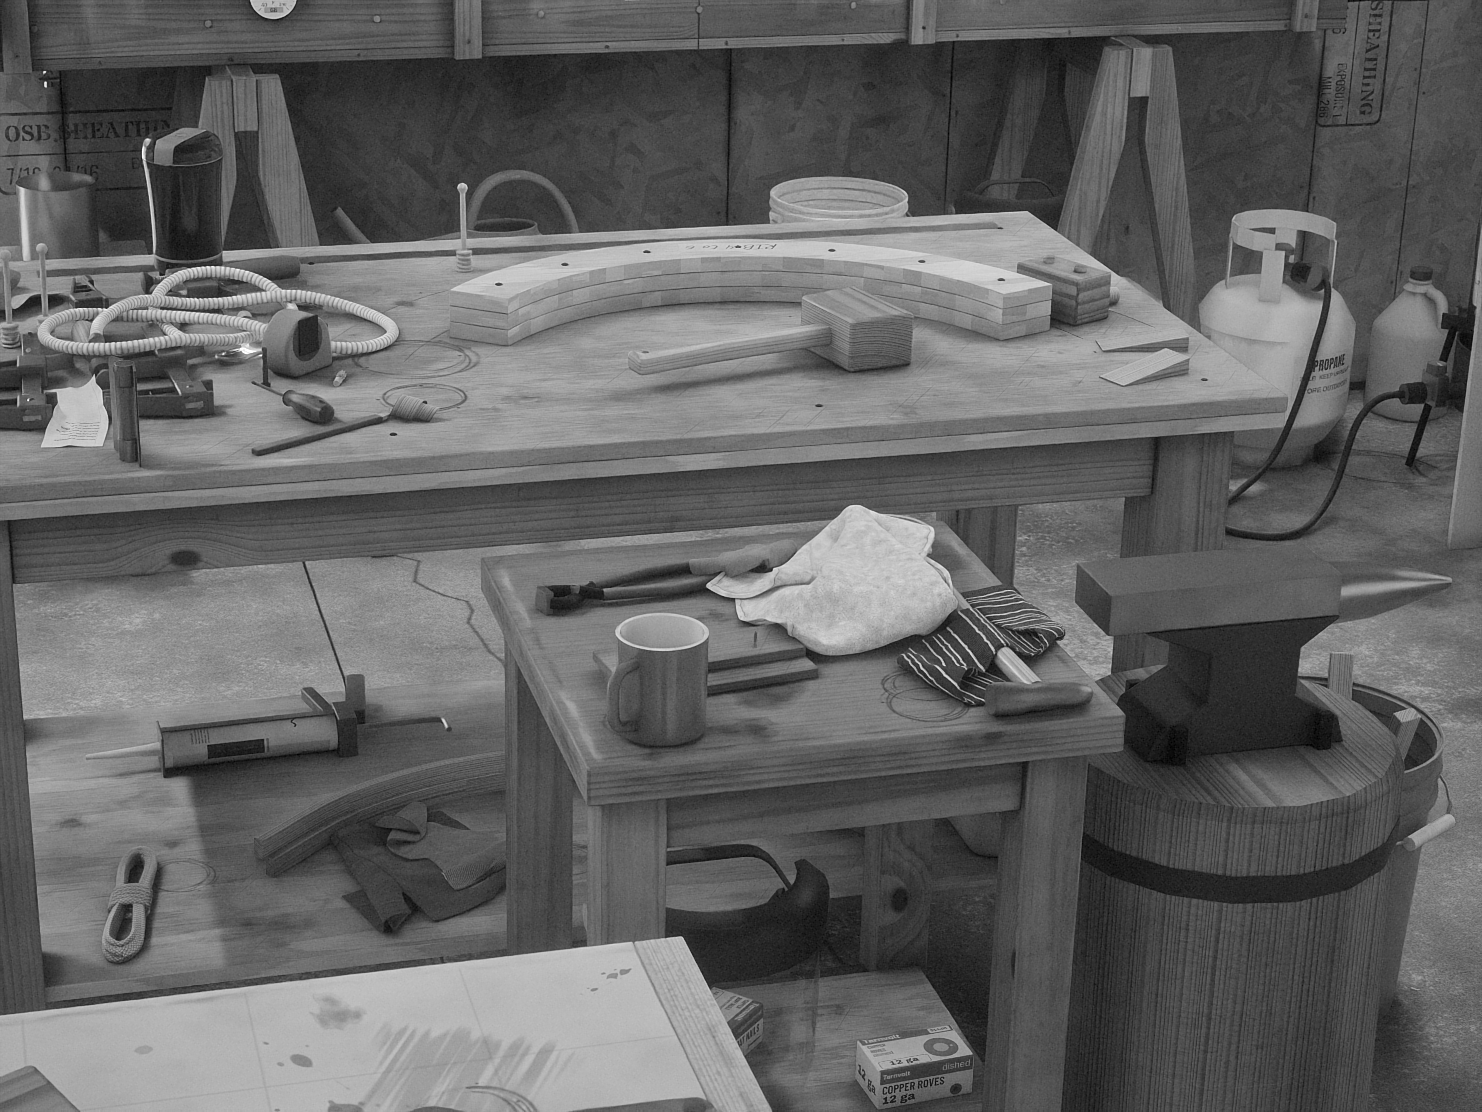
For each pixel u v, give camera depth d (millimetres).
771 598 2709
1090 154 4939
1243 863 2726
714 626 2690
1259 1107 2830
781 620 2621
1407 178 5699
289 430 2887
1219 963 2767
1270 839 2719
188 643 4495
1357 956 2827
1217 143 5548
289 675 4390
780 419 2957
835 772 2467
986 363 3154
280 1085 1856
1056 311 3309
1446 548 5020
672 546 2882
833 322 3118
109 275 3394
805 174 5337
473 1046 1906
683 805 2484
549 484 2931
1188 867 2739
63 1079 1857
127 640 4501
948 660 2611
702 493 2982
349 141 5076
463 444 2860
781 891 2819
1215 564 2805
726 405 2995
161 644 4489
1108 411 3019
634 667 2404
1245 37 5480
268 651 4474
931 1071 2813
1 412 2858
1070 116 5324
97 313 3142
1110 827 2773
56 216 4619
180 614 4603
